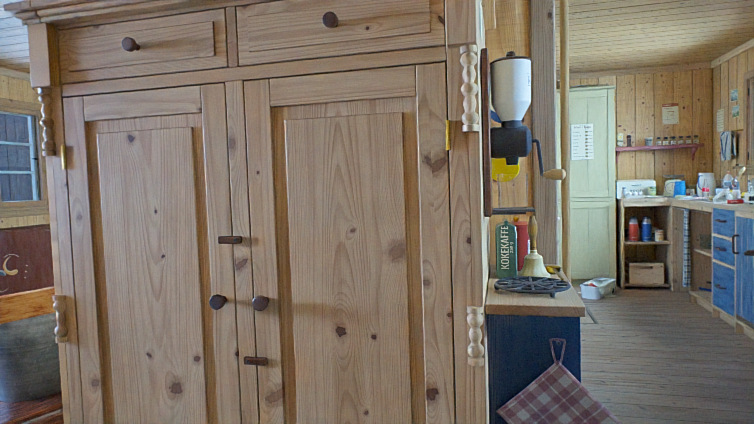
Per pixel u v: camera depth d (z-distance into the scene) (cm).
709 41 429.0
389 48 105.4
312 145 111.2
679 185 479.9
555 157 150.1
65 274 129.7
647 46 438.5
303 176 112.2
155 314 124.0
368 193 108.7
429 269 106.1
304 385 115.2
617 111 533.7
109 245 126.2
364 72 107.1
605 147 495.1
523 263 141.0
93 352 129.0
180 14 117.1
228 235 117.4
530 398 102.8
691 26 382.8
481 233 103.0
